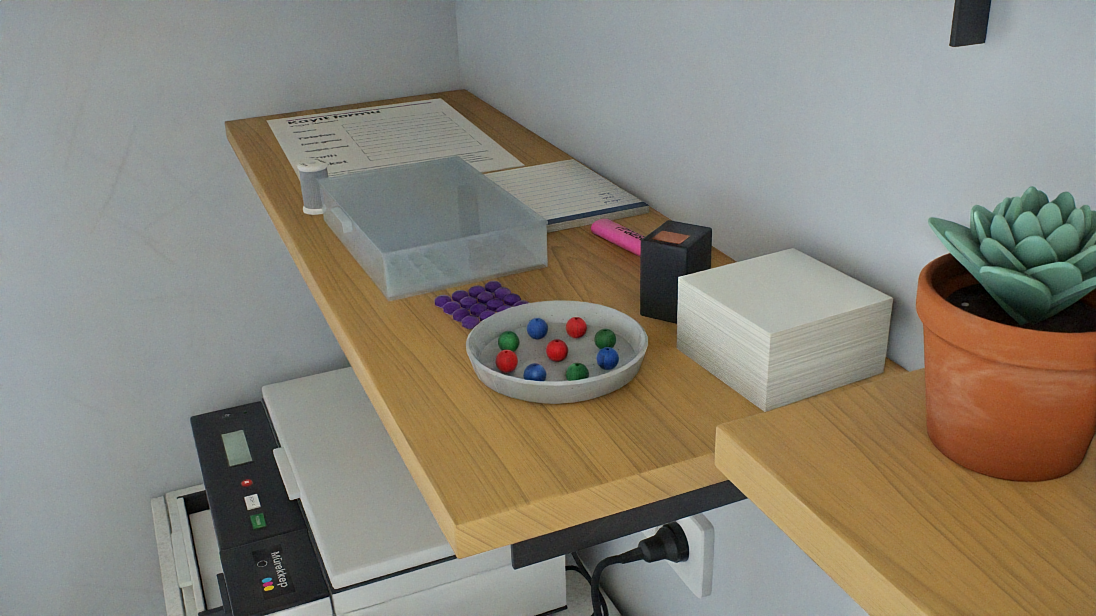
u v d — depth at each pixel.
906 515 0.384
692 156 0.815
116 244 1.226
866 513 0.386
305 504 1.096
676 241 0.670
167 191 1.226
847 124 0.633
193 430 1.275
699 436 0.565
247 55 1.202
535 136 1.099
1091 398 0.377
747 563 0.864
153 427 1.335
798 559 0.787
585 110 0.984
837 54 0.628
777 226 0.725
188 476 1.382
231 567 1.032
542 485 0.528
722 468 0.447
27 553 1.333
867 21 0.597
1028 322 0.400
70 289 1.225
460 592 1.059
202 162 1.229
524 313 0.679
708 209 0.809
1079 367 0.363
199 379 1.335
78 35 1.122
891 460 0.417
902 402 0.457
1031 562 0.358
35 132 1.143
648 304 0.693
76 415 1.288
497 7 1.145
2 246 1.176
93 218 1.204
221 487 1.161
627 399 0.603
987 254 0.380
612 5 0.889
